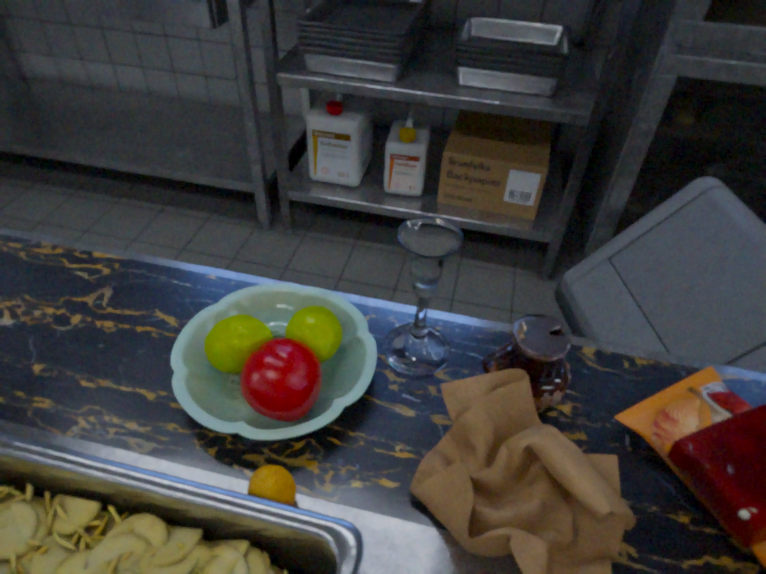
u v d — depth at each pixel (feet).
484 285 6.295
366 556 1.284
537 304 6.093
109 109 7.788
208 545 1.171
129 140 7.159
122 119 7.579
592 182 6.344
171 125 7.498
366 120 6.227
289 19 7.077
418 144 5.961
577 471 1.217
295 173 6.699
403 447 1.495
